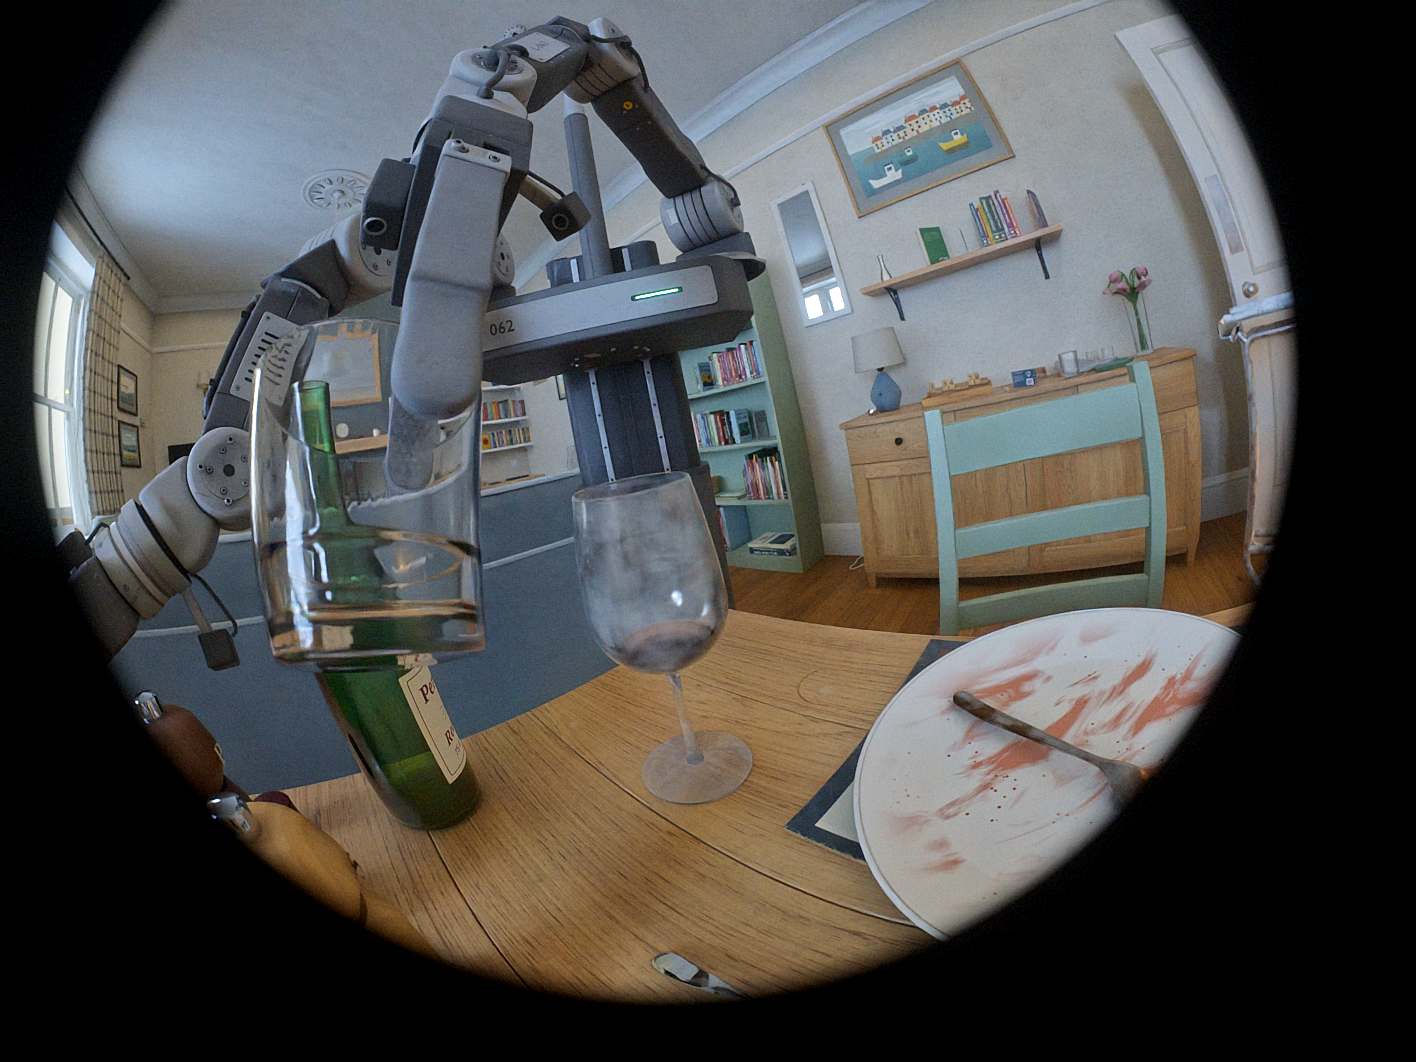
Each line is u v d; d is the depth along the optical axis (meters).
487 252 0.122
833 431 2.249
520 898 0.099
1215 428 0.777
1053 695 0.145
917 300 1.854
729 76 2.258
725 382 2.486
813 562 2.189
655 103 0.485
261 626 0.634
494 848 0.135
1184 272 0.864
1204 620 0.090
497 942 0.065
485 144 0.152
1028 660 0.184
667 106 2.485
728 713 0.265
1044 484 1.156
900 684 0.240
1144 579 0.301
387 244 0.175
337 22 1.125
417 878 0.097
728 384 2.471
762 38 1.936
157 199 1.348
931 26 1.493
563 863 0.129
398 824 0.139
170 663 0.400
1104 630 0.159
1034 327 1.447
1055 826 0.061
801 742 0.212
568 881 0.115
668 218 0.605
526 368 0.631
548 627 1.179
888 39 1.687
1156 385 0.822
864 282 2.050
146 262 1.749
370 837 0.119
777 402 2.225
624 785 0.198
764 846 0.131
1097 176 1.108
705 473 0.758
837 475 2.242
